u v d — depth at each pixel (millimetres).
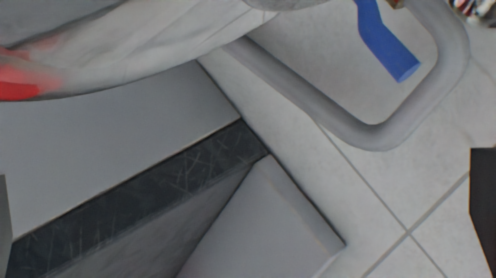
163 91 757
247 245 789
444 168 637
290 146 739
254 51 678
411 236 680
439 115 624
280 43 707
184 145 737
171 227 747
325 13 664
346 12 650
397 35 625
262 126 755
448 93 578
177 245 803
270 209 750
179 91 760
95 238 683
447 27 560
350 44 658
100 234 685
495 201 144
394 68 540
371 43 546
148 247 752
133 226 695
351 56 661
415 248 682
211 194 743
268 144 757
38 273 661
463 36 560
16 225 674
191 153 735
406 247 688
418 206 665
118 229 690
